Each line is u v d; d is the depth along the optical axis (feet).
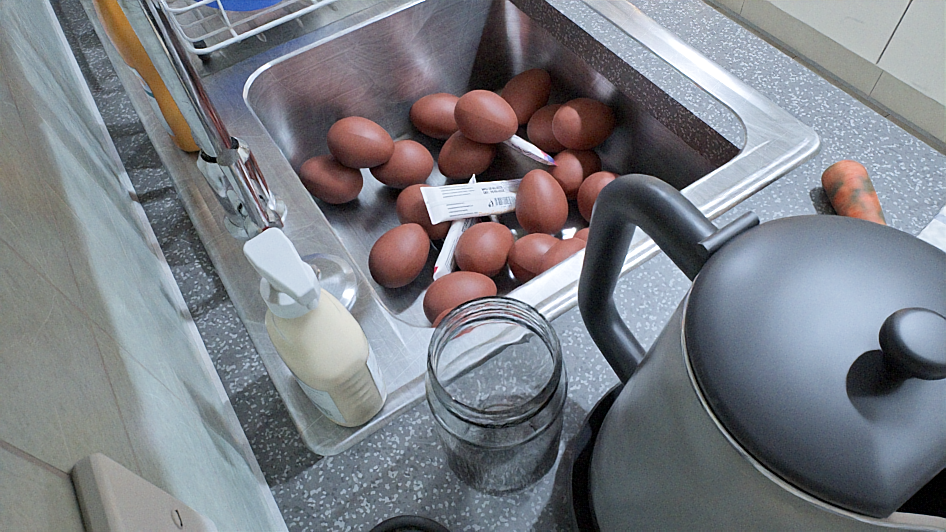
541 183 2.295
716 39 2.172
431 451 1.422
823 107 1.956
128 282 1.251
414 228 2.268
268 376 1.553
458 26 2.580
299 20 2.399
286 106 2.379
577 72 2.547
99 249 1.172
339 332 1.248
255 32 2.247
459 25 2.580
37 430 0.579
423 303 2.154
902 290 0.751
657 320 1.573
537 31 2.652
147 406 0.931
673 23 2.236
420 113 2.623
